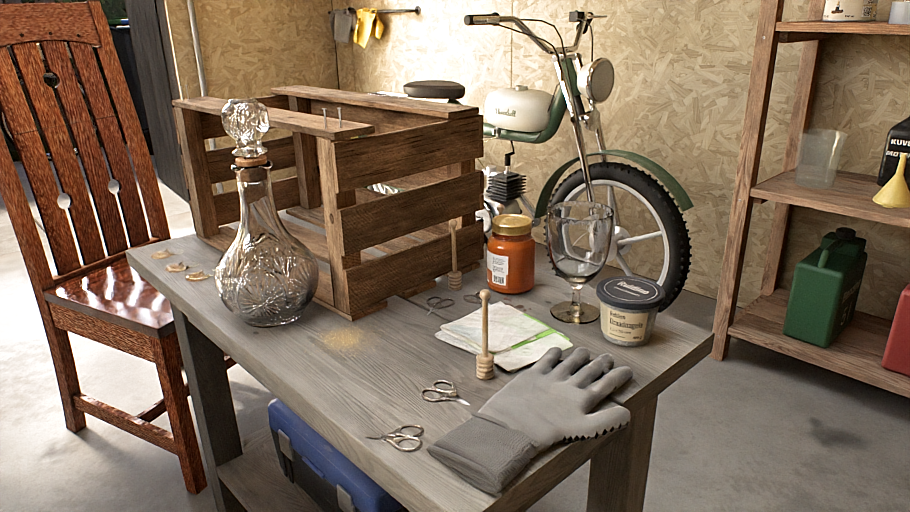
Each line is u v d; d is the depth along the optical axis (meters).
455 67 2.926
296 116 0.866
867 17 1.476
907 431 1.537
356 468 1.004
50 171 1.426
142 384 1.810
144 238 1.672
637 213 2.413
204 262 1.054
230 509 1.296
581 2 2.336
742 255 1.754
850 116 1.782
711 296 2.275
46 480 1.431
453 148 0.898
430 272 0.929
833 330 1.678
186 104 1.031
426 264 0.918
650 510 1.322
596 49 2.346
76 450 1.533
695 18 2.038
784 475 1.408
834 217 1.890
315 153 1.265
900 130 1.591
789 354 1.707
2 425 1.629
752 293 2.155
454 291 0.927
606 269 2.545
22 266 2.695
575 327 0.816
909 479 1.379
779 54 1.879
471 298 0.903
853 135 1.790
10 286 2.492
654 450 1.502
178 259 1.069
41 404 1.719
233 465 1.246
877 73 1.702
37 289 1.427
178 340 1.180
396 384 0.700
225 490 1.275
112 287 1.444
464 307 0.877
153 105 3.647
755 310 1.921
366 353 0.765
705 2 1.999
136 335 1.279
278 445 1.196
